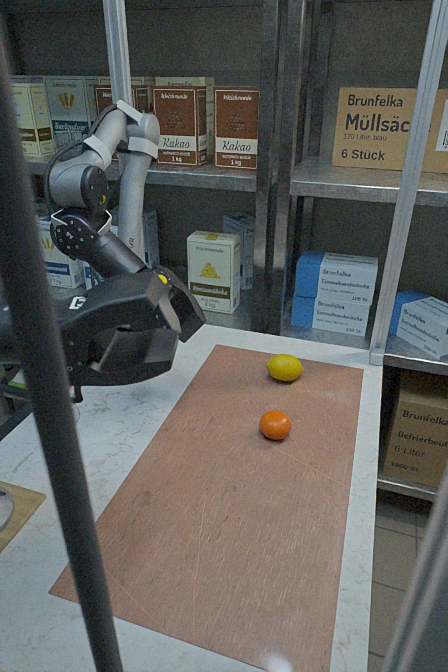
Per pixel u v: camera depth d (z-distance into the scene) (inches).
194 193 67.95
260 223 47.95
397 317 53.14
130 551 23.50
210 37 57.87
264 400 34.51
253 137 47.60
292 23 39.06
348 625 20.45
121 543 23.90
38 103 54.70
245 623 20.45
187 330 31.19
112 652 12.04
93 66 64.22
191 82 54.13
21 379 74.39
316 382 36.59
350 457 29.41
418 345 51.30
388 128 48.85
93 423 32.16
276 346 41.50
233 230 62.80
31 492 26.35
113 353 19.10
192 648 19.59
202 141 50.71
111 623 11.63
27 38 65.41
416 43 51.52
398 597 51.72
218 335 43.18
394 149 49.55
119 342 19.89
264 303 52.83
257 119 46.68
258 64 57.52
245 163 49.09
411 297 53.68
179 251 73.17
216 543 23.94
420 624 6.00
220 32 57.26
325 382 36.60
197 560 23.09
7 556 23.25
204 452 29.71
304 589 21.83
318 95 55.39
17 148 6.22
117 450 29.87
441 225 59.19
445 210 58.25
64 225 28.68
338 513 25.64
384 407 71.29
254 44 56.67
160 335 19.66
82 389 35.62
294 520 25.21
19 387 73.15
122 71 35.33
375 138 49.70
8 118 6.00
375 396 35.12
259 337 42.91
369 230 62.34
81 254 29.33
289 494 26.78
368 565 22.97
